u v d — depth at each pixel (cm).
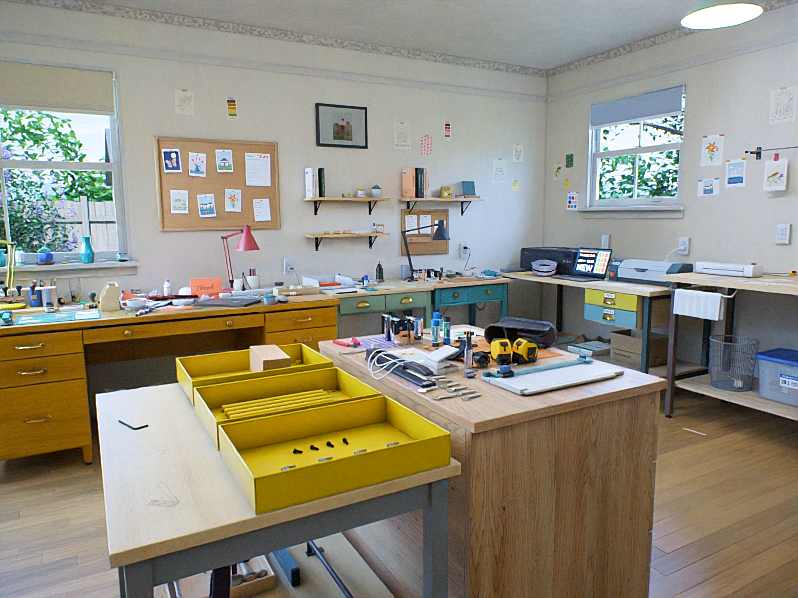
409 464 117.8
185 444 135.2
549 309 529.3
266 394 166.0
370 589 156.5
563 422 140.5
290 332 334.5
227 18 364.8
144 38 353.5
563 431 140.9
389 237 452.0
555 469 141.1
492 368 169.4
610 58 448.4
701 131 388.2
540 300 536.8
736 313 376.6
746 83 360.0
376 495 114.2
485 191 491.7
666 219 416.5
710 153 383.8
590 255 422.7
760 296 362.3
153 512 104.2
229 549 103.9
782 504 247.4
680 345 414.2
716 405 375.2
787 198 344.2
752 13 241.5
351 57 419.6
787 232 343.2
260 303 333.6
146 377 377.0
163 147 364.8
